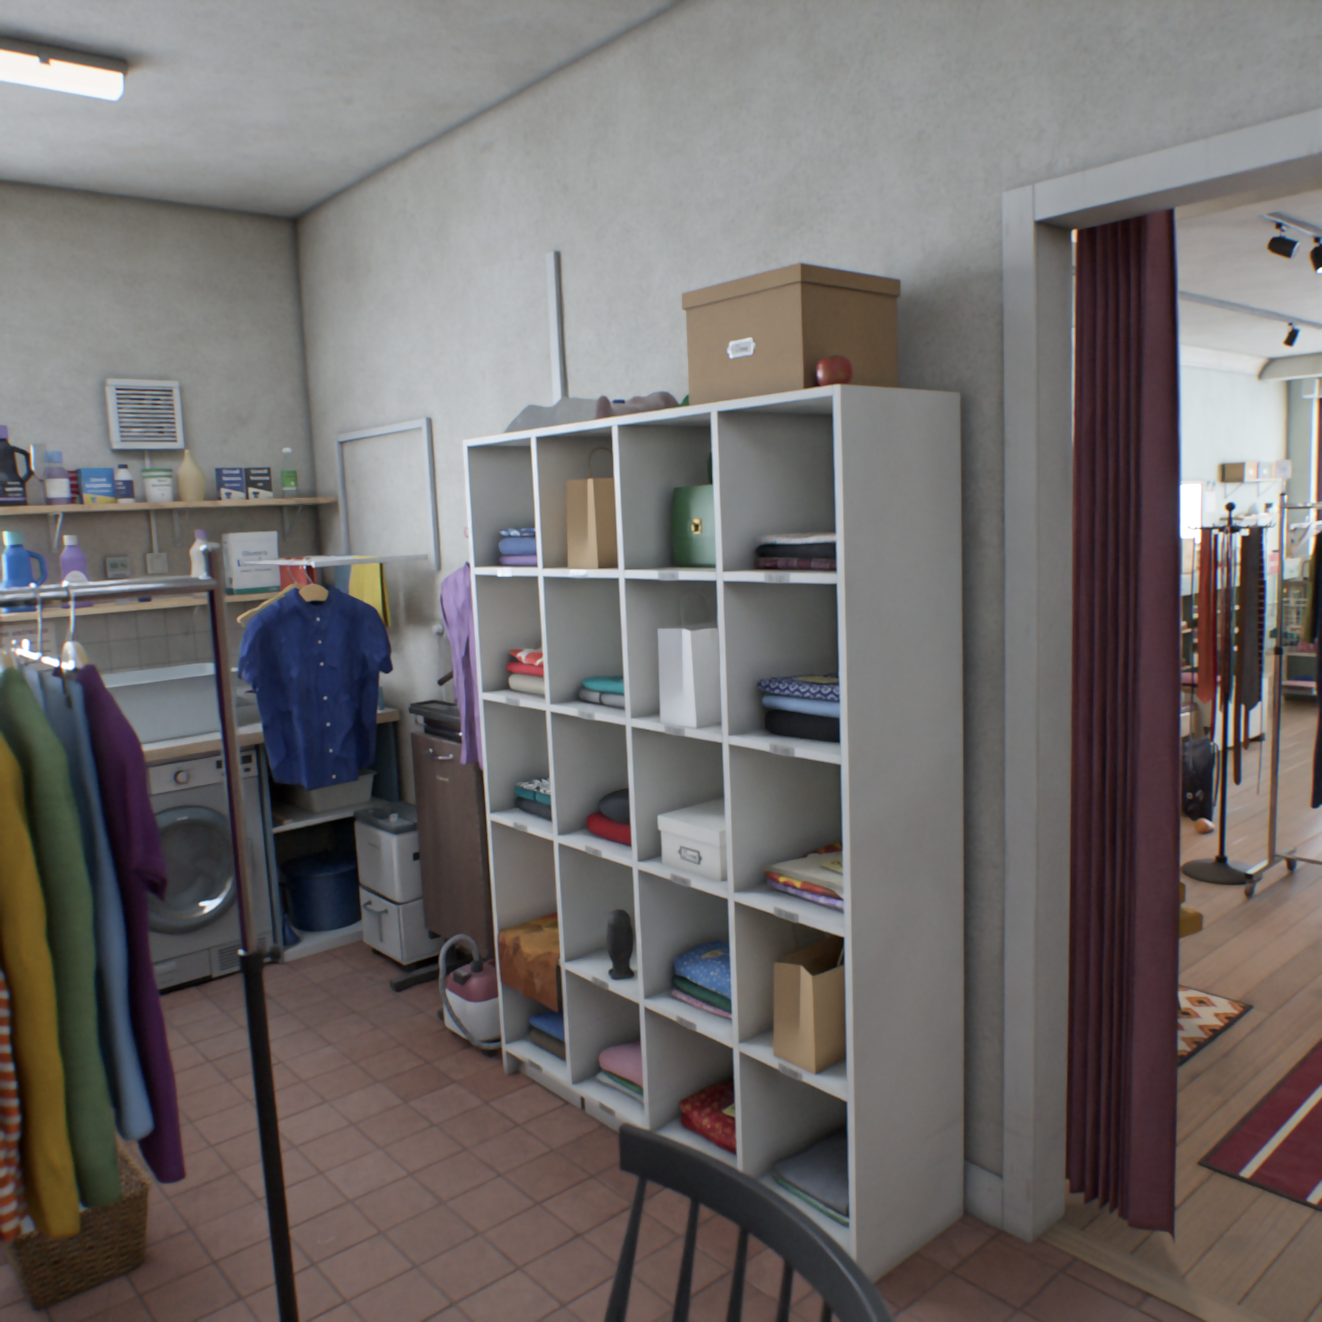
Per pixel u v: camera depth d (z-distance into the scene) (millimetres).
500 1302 2308
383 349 4156
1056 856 2360
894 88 2349
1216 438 10487
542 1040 3199
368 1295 2341
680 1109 2825
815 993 2298
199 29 2804
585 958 2981
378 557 3902
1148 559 2222
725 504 2323
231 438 4503
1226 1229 2428
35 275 3995
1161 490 2206
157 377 4299
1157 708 2256
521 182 3385
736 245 2746
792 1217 1188
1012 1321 2186
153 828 1322
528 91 3307
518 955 3120
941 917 2375
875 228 2429
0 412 3956
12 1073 1246
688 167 2840
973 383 2292
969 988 2477
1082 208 2057
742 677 2393
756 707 2428
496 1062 3351
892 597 2184
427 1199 2676
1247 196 4192
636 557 2601
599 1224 2559
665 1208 2605
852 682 2123
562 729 2903
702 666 2469
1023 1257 2374
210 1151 2916
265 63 3036
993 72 2173
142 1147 1439
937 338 2344
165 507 4123
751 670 2409
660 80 2879
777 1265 2387
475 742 3533
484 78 3220
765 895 2397
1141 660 2248
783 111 2584
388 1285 2371
